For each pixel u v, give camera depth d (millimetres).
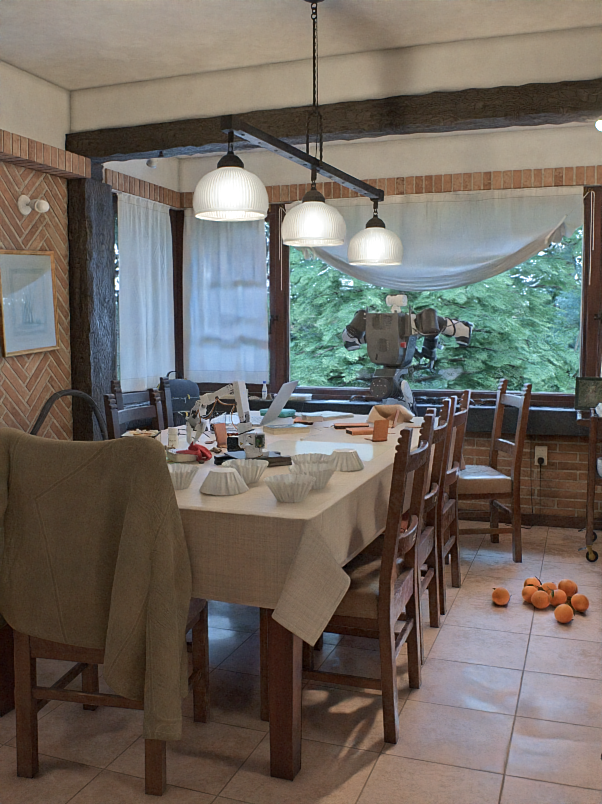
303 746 2273
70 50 3773
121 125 4337
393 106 3763
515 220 4772
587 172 4573
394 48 3779
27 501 1981
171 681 1861
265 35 3609
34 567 1998
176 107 4210
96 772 2128
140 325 5071
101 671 2778
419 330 4410
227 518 1998
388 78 3802
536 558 4154
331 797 2017
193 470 2348
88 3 3220
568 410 4616
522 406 4006
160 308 5319
